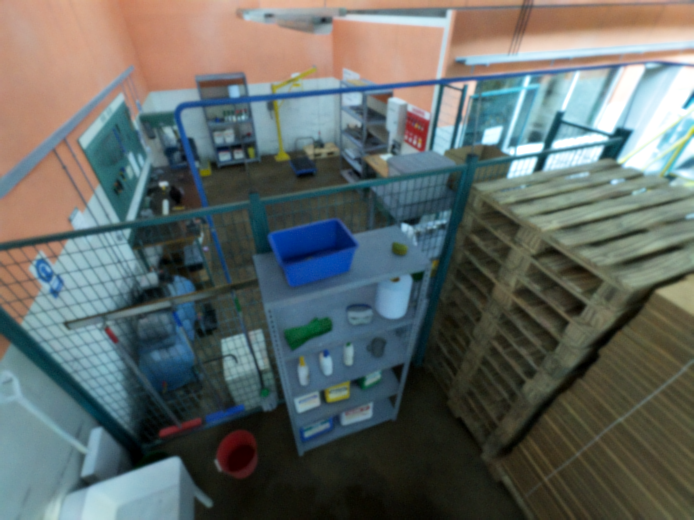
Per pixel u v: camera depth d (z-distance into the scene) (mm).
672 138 8082
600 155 2264
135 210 3928
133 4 5616
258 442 2706
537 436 1977
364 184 1736
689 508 1266
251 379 2597
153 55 6120
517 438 2283
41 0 2766
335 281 1562
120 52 4930
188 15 5941
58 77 2749
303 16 2054
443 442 2682
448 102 4100
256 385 2562
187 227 3701
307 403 2318
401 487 2437
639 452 1407
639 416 1373
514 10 3675
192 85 6612
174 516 1882
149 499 1950
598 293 1382
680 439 1247
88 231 1407
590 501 1702
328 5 6557
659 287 1415
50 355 1752
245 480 2490
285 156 7802
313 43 6874
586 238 1509
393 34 4698
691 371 1172
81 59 3342
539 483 2040
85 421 2042
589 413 1599
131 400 2710
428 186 1908
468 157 1883
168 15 5851
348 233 1588
